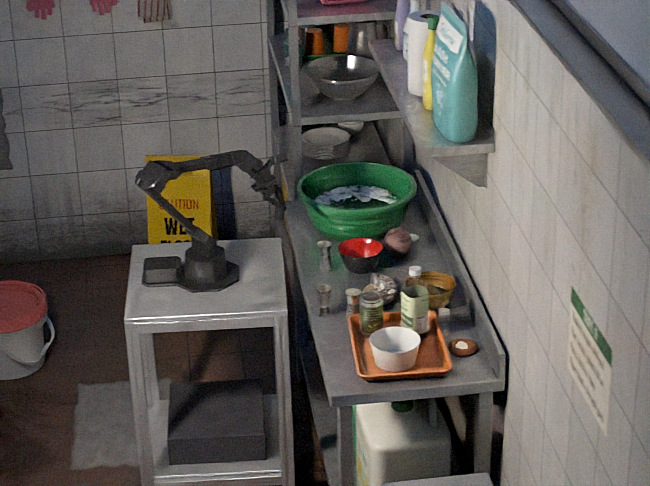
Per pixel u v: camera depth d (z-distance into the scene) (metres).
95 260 6.103
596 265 2.968
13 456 4.818
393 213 4.554
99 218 6.064
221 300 4.255
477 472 4.020
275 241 4.594
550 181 3.278
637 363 2.744
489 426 3.954
